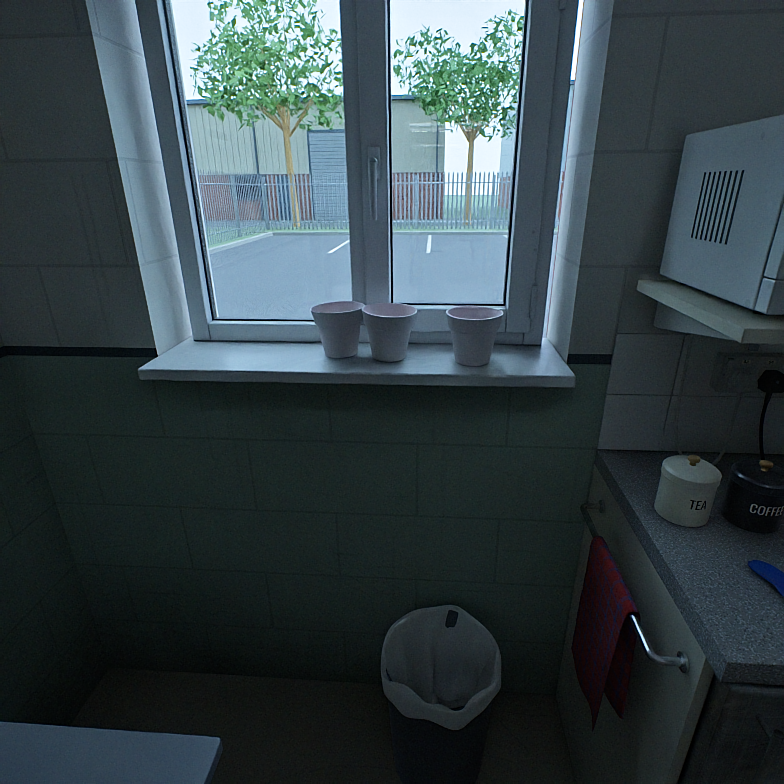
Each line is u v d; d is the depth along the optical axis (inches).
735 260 29.74
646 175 39.26
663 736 33.88
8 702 50.43
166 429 51.49
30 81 39.91
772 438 46.65
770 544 35.58
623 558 41.40
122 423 51.60
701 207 33.64
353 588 57.93
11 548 50.43
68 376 49.94
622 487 42.46
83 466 54.06
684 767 32.83
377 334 44.48
